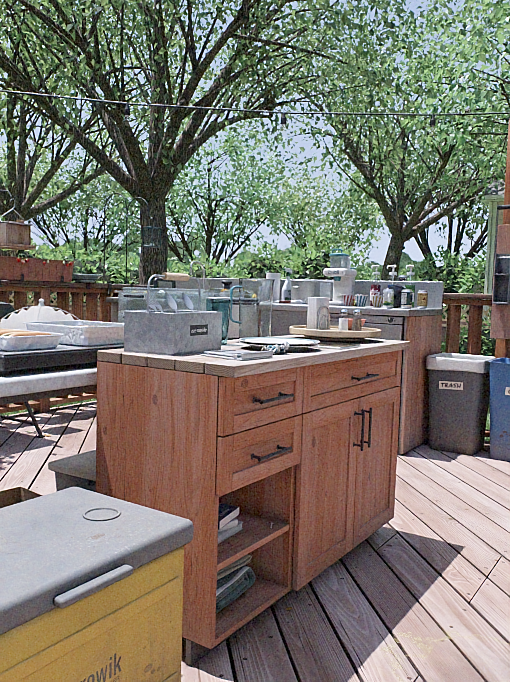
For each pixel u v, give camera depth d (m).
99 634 1.218
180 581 1.428
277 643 1.761
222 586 1.778
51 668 1.134
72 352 1.789
